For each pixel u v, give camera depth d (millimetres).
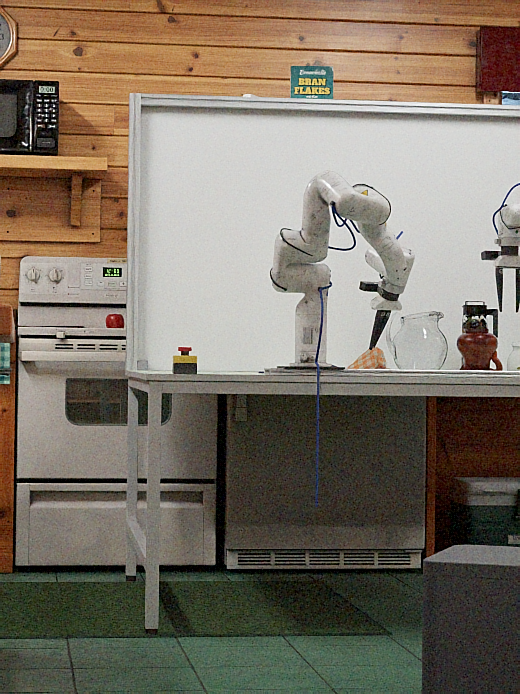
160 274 6278
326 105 6327
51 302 7001
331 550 6534
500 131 6439
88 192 7128
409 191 6395
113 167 7166
